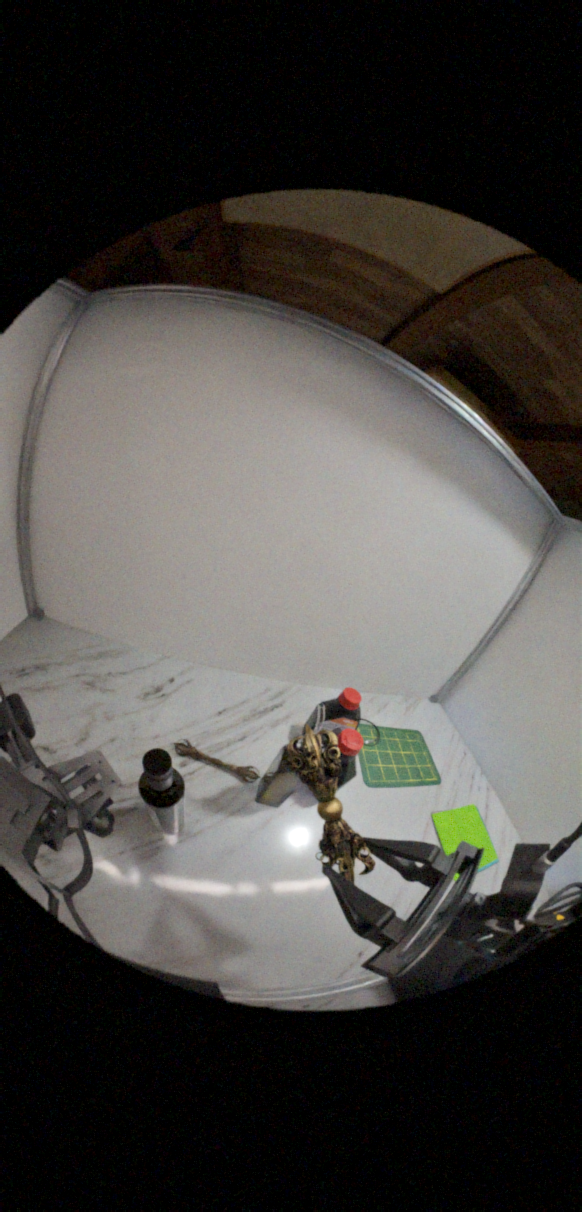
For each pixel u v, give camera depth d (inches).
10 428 7.97
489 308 26.83
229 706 23.89
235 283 39.88
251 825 14.36
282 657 28.64
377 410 17.32
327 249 23.81
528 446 71.78
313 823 16.13
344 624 27.75
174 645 25.29
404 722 31.77
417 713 34.55
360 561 24.19
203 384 14.13
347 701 20.88
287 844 13.86
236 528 20.54
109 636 23.19
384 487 20.86
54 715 13.17
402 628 29.69
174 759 16.50
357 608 26.96
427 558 25.33
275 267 33.74
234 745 20.23
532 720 23.34
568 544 23.82
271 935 6.78
